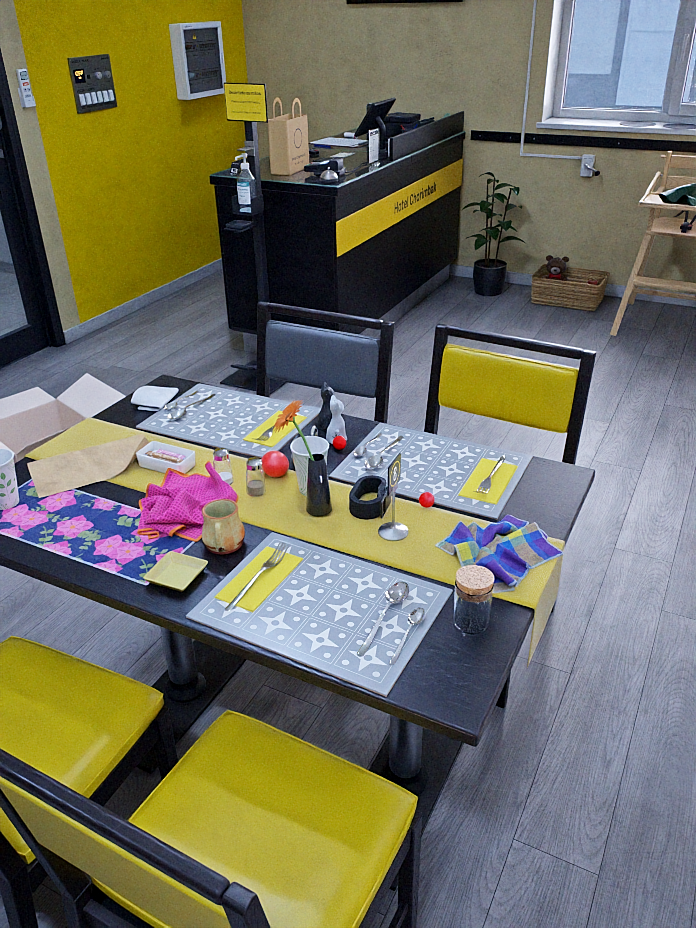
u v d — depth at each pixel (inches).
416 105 192.34
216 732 58.23
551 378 80.56
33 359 164.94
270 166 146.25
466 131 189.77
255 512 62.76
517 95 180.77
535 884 66.30
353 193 144.06
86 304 175.22
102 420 77.08
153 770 76.24
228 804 52.97
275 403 79.13
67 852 41.19
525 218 193.06
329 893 47.60
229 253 154.39
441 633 50.63
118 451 71.48
